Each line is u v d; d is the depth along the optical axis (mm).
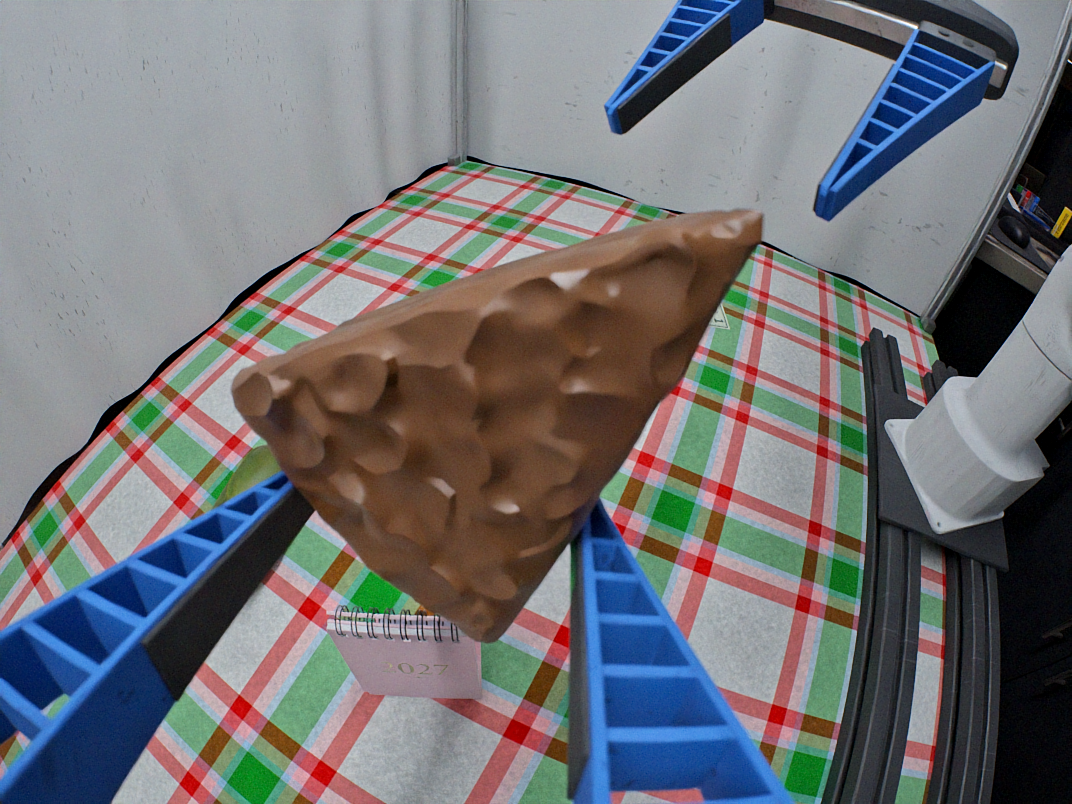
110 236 331
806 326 567
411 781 234
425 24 600
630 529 369
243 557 77
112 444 371
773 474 410
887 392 430
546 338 70
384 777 233
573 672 68
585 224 683
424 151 770
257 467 311
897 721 223
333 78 506
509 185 763
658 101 128
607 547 92
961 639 277
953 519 321
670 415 449
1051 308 213
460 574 92
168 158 351
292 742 238
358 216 1201
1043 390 229
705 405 461
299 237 585
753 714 270
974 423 296
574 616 79
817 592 333
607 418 75
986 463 277
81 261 307
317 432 83
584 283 67
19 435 291
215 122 391
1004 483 272
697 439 432
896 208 559
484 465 80
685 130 640
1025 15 256
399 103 640
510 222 673
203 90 355
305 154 518
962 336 665
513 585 89
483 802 229
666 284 65
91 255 317
